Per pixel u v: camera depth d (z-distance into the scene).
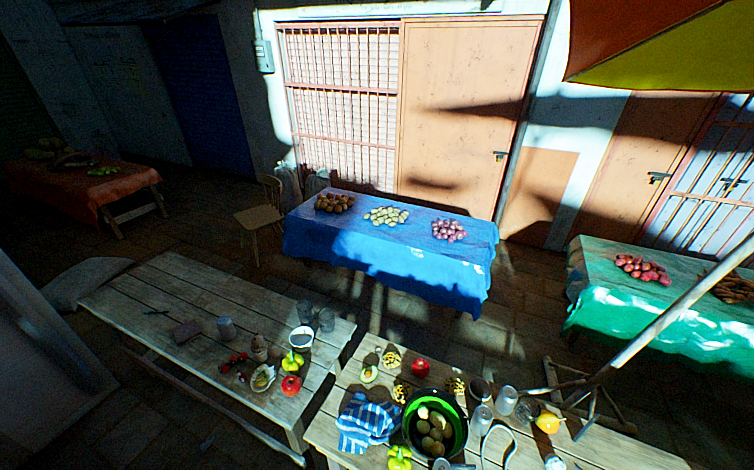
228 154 5.097
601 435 1.117
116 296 1.664
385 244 2.374
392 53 3.215
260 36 3.572
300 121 4.169
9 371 1.495
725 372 1.824
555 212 3.162
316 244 2.672
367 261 2.519
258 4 3.423
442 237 2.417
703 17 1.173
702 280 1.166
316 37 3.479
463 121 3.156
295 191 3.880
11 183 3.824
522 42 2.616
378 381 1.288
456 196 3.624
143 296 1.666
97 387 1.805
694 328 1.800
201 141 5.230
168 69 4.692
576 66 1.538
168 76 4.754
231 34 3.774
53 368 1.656
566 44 2.462
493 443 1.091
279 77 3.790
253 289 1.722
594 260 2.206
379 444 1.085
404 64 3.111
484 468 1.018
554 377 2.021
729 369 1.811
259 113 4.226
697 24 1.201
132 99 5.309
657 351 1.926
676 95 2.364
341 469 1.284
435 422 1.077
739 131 2.391
